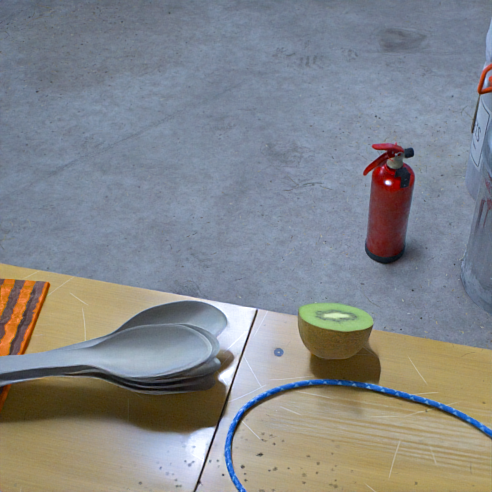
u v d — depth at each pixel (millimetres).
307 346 457
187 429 451
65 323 503
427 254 1722
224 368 478
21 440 448
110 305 512
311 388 468
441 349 485
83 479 432
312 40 2267
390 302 1636
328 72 2164
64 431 452
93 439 448
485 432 445
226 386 470
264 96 2098
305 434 448
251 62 2201
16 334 492
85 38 2292
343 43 2254
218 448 443
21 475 434
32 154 1959
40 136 2004
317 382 466
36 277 528
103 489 428
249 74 2164
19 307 506
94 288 521
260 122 2027
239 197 1848
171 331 442
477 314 1613
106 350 438
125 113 2060
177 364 432
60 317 506
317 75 2156
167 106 2077
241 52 2233
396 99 2081
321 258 1719
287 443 445
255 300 1645
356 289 1660
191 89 2123
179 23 2335
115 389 470
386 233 1608
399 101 2076
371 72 2161
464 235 1757
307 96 2096
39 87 2140
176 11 2379
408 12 2355
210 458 439
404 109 2053
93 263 1719
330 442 445
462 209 1811
